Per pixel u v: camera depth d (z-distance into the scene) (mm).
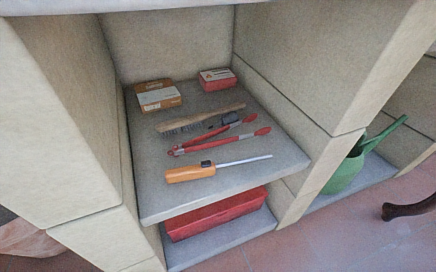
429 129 793
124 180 348
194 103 654
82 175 236
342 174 722
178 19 619
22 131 178
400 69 339
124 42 605
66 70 209
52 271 673
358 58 330
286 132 564
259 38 571
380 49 298
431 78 753
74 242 316
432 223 816
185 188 427
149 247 438
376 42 301
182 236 656
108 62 523
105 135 301
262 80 614
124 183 342
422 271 697
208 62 754
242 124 582
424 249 746
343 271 686
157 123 579
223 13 657
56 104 174
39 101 167
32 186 220
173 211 398
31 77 154
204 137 518
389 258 720
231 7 654
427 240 769
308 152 499
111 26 567
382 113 929
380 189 921
